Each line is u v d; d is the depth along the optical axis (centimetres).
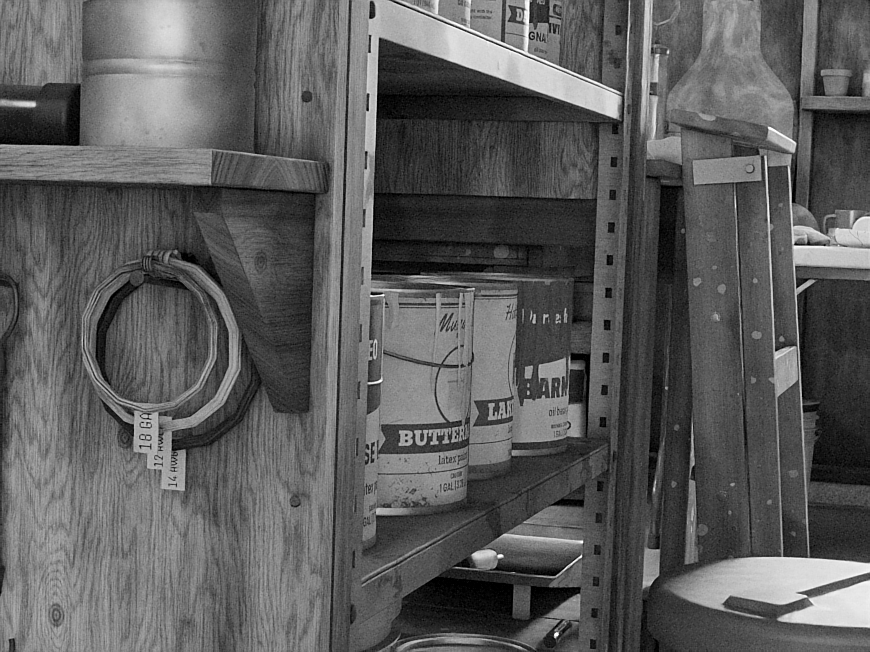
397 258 217.0
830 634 157.7
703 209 210.9
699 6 493.0
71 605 109.7
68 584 109.7
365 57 106.6
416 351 139.8
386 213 211.7
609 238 195.3
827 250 383.7
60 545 109.7
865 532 434.6
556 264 217.2
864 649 157.3
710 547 210.9
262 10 103.2
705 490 211.0
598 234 195.7
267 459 104.9
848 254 382.2
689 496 246.4
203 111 93.1
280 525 104.8
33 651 110.8
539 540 251.4
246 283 94.2
